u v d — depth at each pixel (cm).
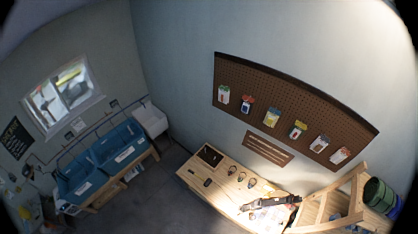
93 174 124.0
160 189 194.3
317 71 49.5
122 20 122.9
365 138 36.3
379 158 27.0
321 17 32.8
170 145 263.7
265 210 102.2
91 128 152.9
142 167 218.2
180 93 151.0
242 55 76.3
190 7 76.4
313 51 45.8
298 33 46.3
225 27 71.6
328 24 32.2
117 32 127.2
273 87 72.7
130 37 146.2
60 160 112.1
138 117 218.1
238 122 113.3
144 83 204.9
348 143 47.7
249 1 51.8
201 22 79.7
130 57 162.5
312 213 77.6
